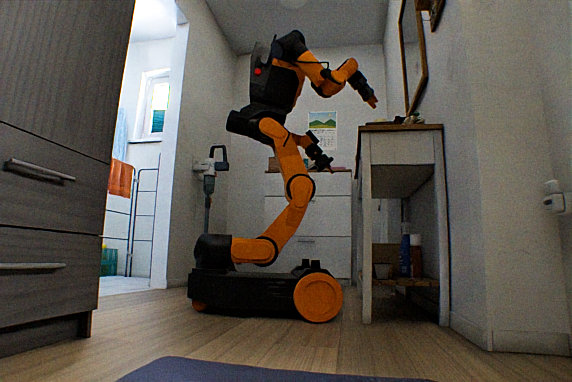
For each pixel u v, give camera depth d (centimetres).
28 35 74.2
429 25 156.6
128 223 331.1
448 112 133.8
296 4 291.2
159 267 240.3
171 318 133.8
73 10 87.4
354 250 328.7
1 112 68.3
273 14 323.0
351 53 366.4
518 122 102.4
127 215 333.0
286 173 172.0
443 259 132.5
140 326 115.7
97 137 98.6
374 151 147.0
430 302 159.5
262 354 90.6
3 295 68.1
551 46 96.2
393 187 192.6
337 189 318.0
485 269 97.1
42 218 78.9
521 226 96.9
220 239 164.9
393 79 291.6
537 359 84.4
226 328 121.4
